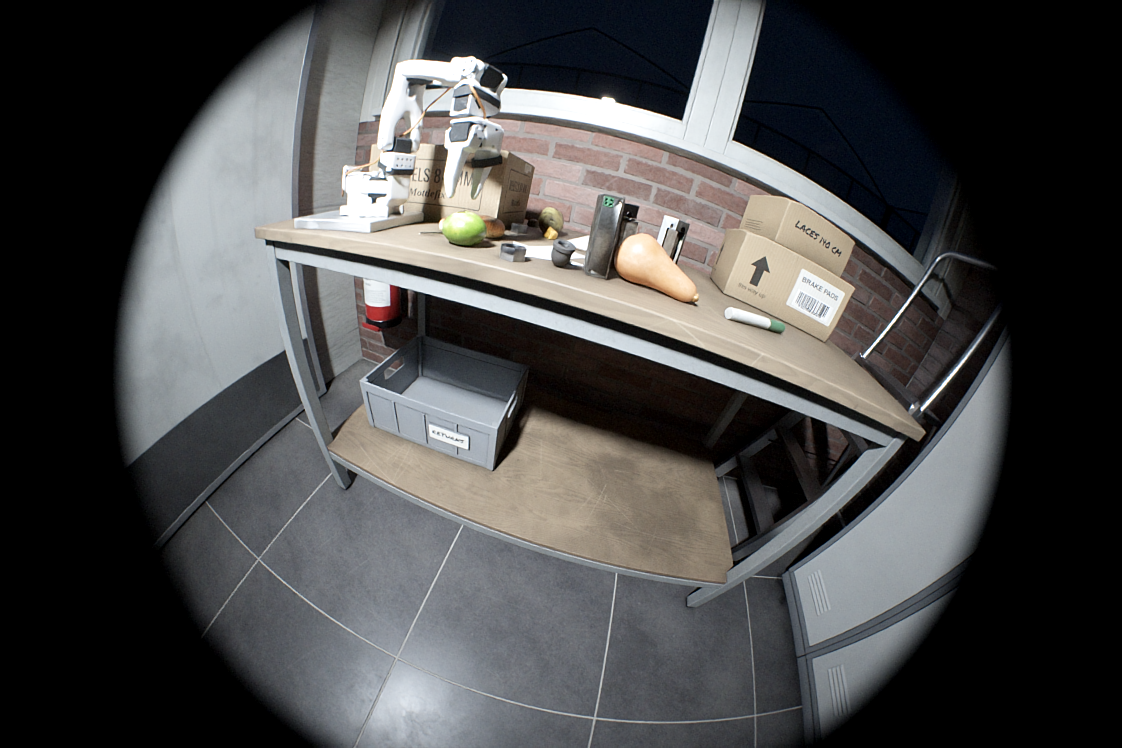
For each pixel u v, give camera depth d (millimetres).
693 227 775
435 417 688
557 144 729
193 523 419
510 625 597
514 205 571
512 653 535
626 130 645
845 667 347
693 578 596
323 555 581
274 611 394
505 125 718
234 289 532
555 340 1068
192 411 452
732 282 519
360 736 253
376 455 689
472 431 689
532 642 570
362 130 762
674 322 288
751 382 319
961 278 493
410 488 645
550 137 722
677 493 824
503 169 440
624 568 613
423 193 469
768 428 1001
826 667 401
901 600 317
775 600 719
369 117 733
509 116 702
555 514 691
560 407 1048
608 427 1016
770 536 745
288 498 662
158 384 333
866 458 346
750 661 540
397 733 292
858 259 656
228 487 575
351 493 770
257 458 710
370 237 324
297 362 502
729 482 1200
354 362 1284
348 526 681
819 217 414
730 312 351
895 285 639
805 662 482
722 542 693
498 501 685
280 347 773
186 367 420
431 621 552
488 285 329
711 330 290
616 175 749
